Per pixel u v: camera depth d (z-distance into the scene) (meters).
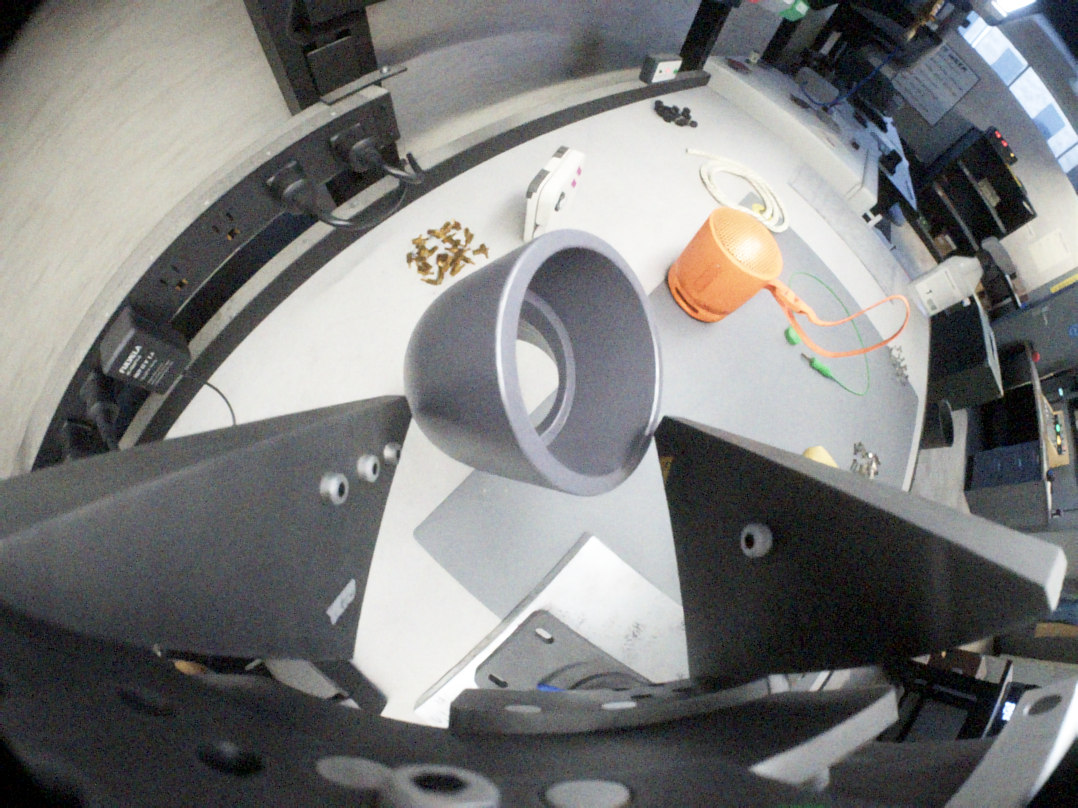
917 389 0.328
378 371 0.247
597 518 0.235
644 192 0.331
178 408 0.205
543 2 0.270
